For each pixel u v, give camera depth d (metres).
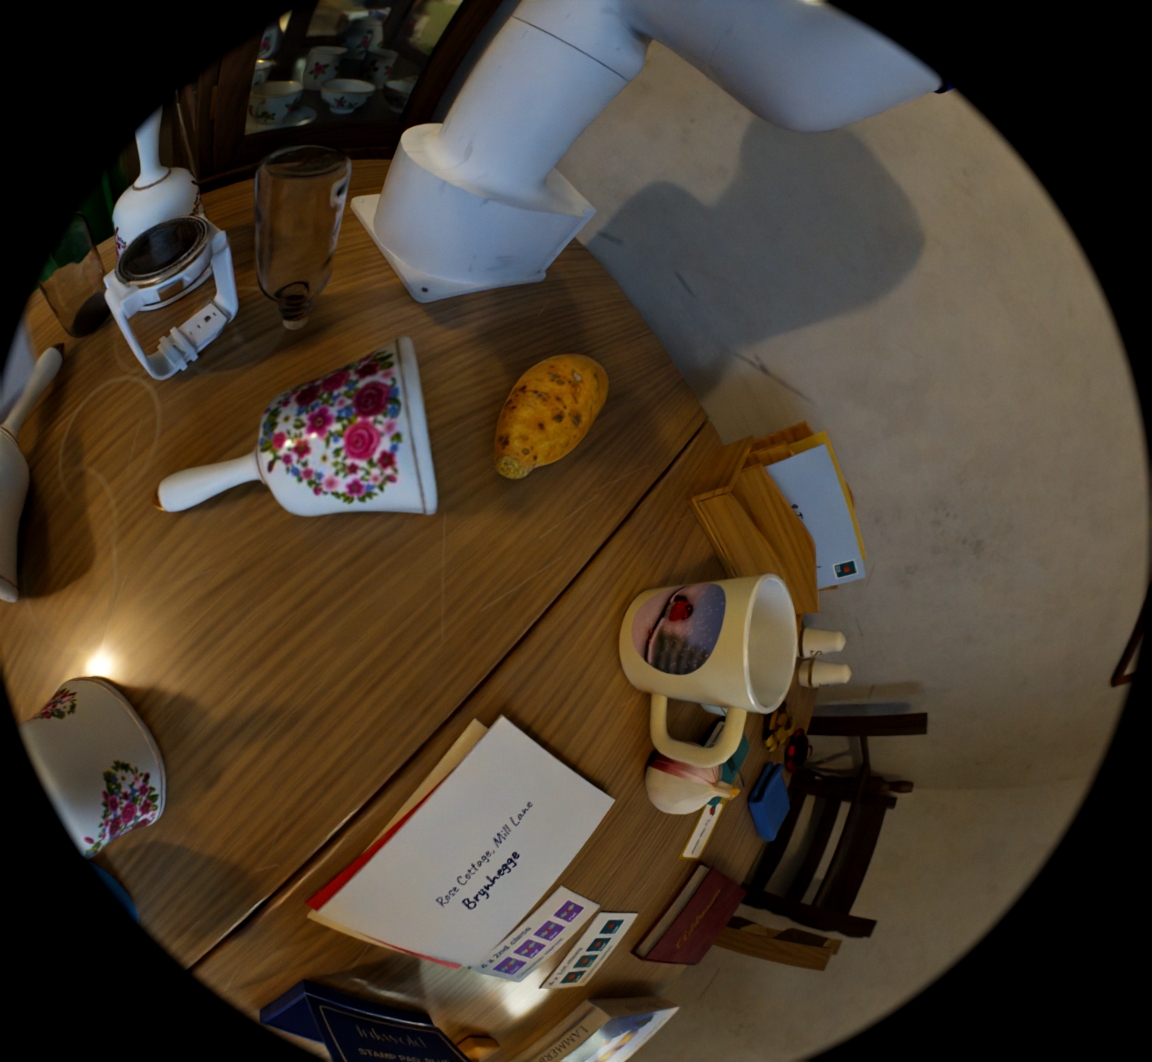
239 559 0.112
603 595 0.226
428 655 0.156
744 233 0.239
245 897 0.058
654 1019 0.114
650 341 0.331
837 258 0.200
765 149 0.165
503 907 0.128
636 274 0.334
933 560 0.285
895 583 0.339
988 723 0.276
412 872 0.112
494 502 0.194
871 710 0.473
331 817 0.105
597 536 0.233
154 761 0.057
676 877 0.215
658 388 0.317
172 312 0.089
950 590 0.280
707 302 0.311
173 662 0.082
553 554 0.210
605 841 0.186
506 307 0.228
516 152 0.123
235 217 0.107
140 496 0.082
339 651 0.132
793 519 0.277
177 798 0.061
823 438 0.271
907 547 0.306
